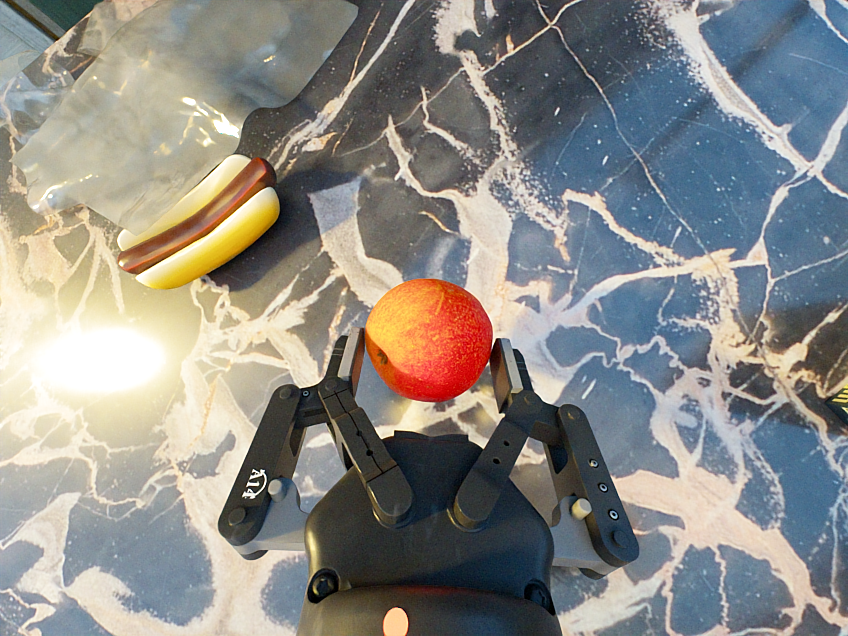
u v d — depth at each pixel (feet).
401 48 0.986
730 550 0.767
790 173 0.829
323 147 0.985
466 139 0.935
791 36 0.860
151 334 0.992
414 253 0.922
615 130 0.889
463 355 0.530
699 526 0.779
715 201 0.843
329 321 0.932
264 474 0.370
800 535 0.754
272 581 0.882
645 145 0.877
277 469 0.386
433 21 0.982
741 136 0.851
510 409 0.467
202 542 0.914
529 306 0.872
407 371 0.528
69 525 0.964
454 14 0.976
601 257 0.863
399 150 0.956
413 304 0.532
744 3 0.882
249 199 0.862
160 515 0.935
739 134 0.852
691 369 0.813
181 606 0.904
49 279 1.052
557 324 0.859
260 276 0.969
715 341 0.813
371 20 1.006
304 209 0.973
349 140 0.977
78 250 1.049
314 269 0.951
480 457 0.390
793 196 0.823
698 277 0.831
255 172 0.825
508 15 0.956
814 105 0.838
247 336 0.956
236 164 0.852
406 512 0.336
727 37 0.878
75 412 0.997
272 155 1.002
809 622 0.737
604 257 0.862
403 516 0.337
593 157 0.889
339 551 0.324
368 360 0.908
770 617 0.746
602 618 0.784
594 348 0.843
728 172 0.846
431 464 0.399
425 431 0.873
